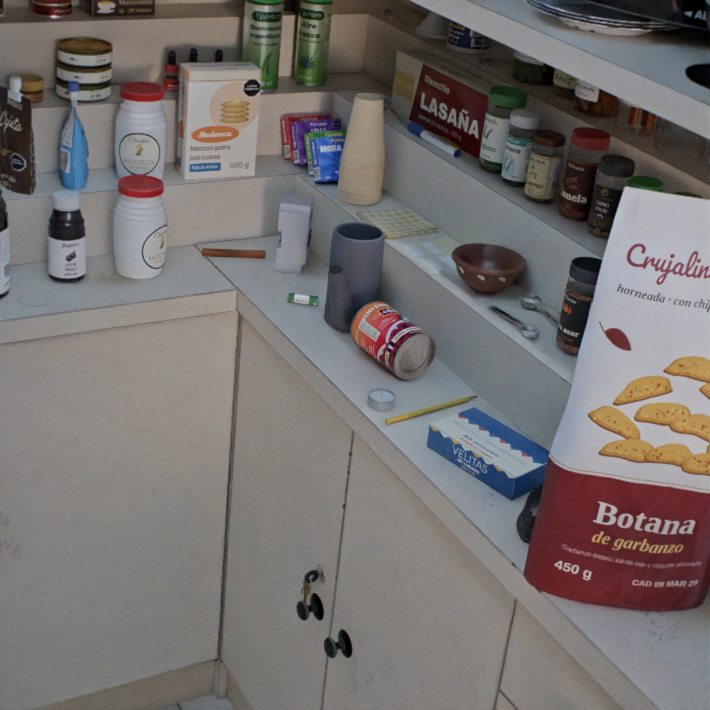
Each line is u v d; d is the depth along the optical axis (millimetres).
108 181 2084
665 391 1276
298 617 2049
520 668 1493
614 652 1327
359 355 1868
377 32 2342
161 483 2152
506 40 1571
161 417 2090
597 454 1311
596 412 1300
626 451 1301
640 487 1309
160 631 2304
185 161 2111
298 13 2303
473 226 1954
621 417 1294
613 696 1317
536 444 1622
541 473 1585
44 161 2078
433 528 1625
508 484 1559
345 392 1765
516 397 1718
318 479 1906
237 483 2197
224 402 2139
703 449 1294
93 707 2337
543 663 1449
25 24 2062
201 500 2211
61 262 1963
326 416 1851
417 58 2128
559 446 1339
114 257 2025
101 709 2349
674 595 1377
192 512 2214
